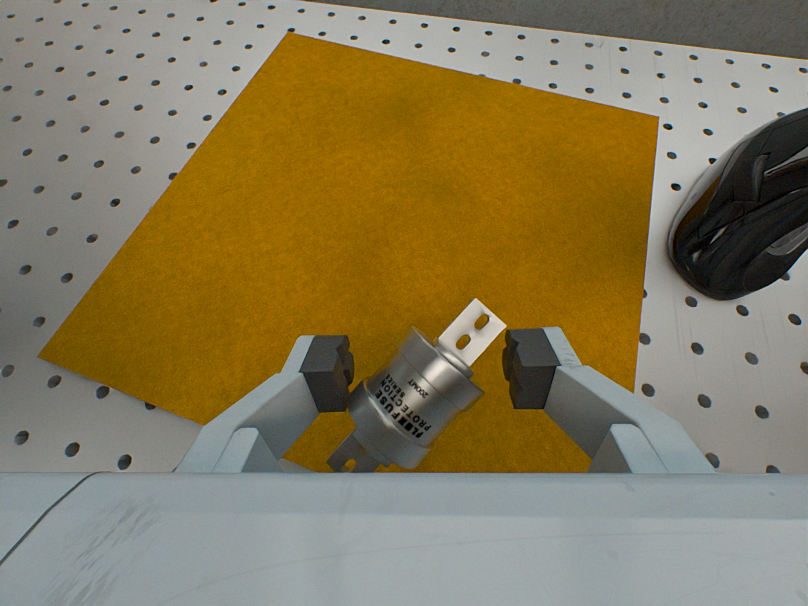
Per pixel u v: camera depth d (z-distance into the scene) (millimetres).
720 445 135
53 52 229
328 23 240
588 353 146
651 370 146
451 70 215
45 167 191
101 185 186
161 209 175
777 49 573
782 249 156
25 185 186
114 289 158
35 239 173
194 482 51
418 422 80
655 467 54
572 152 189
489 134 194
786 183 133
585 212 174
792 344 151
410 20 241
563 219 172
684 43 586
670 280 163
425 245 166
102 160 192
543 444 132
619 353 146
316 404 89
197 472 54
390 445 78
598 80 216
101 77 219
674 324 154
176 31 237
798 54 575
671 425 60
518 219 172
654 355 149
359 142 192
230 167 186
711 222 152
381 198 177
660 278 163
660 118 204
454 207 175
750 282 154
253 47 230
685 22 559
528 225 171
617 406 64
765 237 141
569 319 152
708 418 139
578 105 203
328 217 173
